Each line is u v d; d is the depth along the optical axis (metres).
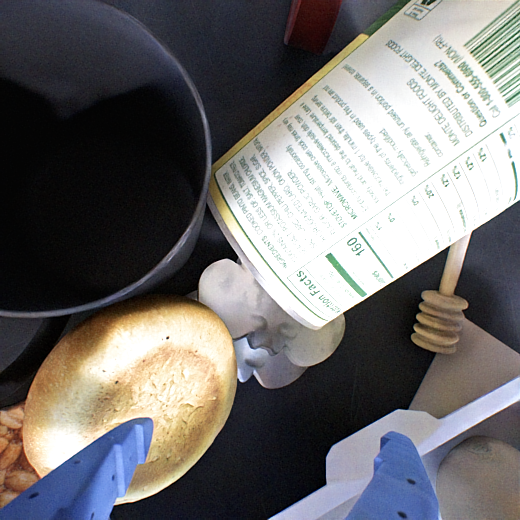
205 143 0.097
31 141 0.148
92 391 0.102
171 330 0.113
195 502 0.166
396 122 0.095
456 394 0.190
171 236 0.167
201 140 0.106
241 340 0.166
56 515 0.068
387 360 0.186
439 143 0.094
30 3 0.099
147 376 0.113
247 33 0.186
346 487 0.137
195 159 0.130
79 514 0.072
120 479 0.090
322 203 0.101
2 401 0.156
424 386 0.187
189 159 0.143
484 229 0.201
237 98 0.183
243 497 0.169
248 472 0.170
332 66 0.111
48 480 0.077
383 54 0.099
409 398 0.186
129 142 0.167
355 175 0.099
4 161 0.141
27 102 0.131
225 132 0.181
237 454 0.170
